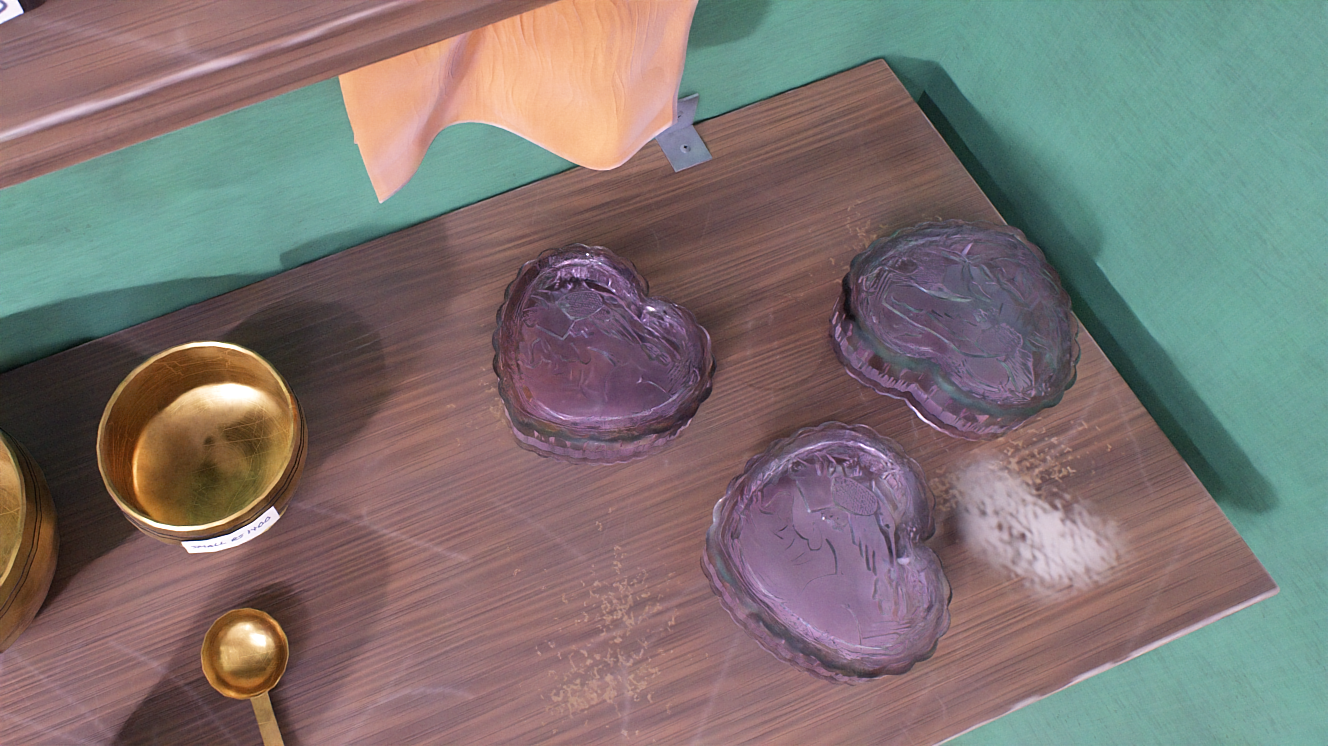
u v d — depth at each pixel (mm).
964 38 693
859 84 679
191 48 250
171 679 537
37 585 496
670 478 570
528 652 534
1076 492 555
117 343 625
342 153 573
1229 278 562
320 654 539
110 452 532
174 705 532
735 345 603
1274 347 551
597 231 641
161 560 565
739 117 673
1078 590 533
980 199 636
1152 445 564
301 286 635
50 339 616
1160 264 603
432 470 579
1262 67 503
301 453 522
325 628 544
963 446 569
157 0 257
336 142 564
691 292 619
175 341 623
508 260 635
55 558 520
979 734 1006
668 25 455
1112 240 631
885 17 657
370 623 544
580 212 648
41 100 245
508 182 655
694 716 516
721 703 518
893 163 651
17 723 532
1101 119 607
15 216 521
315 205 603
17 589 483
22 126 242
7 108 245
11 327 593
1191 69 540
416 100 445
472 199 656
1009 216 711
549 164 655
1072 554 540
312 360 613
